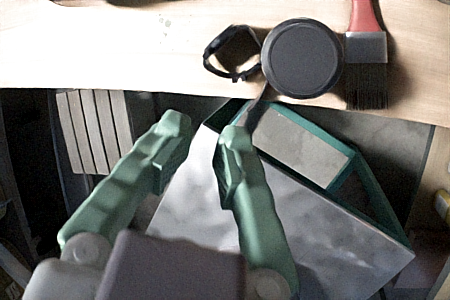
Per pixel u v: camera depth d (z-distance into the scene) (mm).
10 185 934
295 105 1209
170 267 58
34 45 397
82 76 398
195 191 579
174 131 148
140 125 1404
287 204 546
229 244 610
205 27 337
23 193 1403
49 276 66
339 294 601
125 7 347
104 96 885
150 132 151
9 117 1231
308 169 1297
